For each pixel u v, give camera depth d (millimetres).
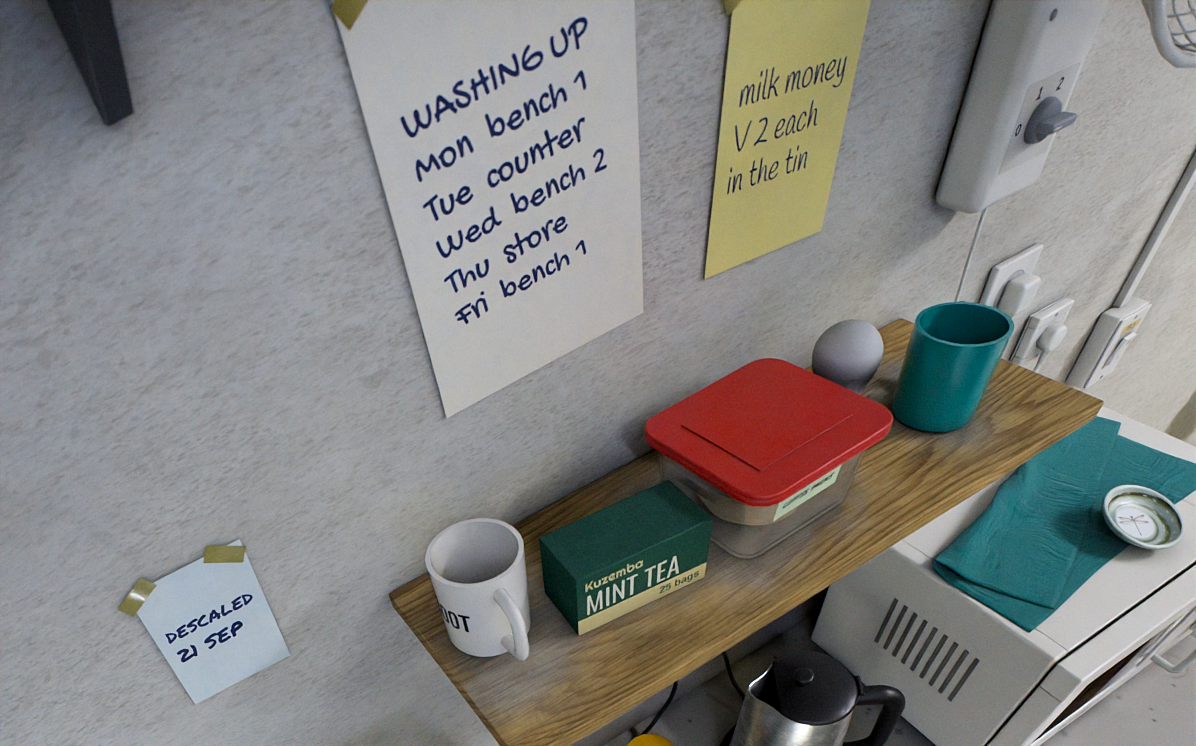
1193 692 813
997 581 728
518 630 525
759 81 446
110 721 656
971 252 626
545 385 581
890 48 462
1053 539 732
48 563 516
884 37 454
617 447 666
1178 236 789
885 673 918
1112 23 513
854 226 576
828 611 968
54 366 419
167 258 400
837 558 548
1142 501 700
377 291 467
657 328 580
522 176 440
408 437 567
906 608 825
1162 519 688
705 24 407
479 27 365
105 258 386
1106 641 655
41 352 410
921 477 564
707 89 440
